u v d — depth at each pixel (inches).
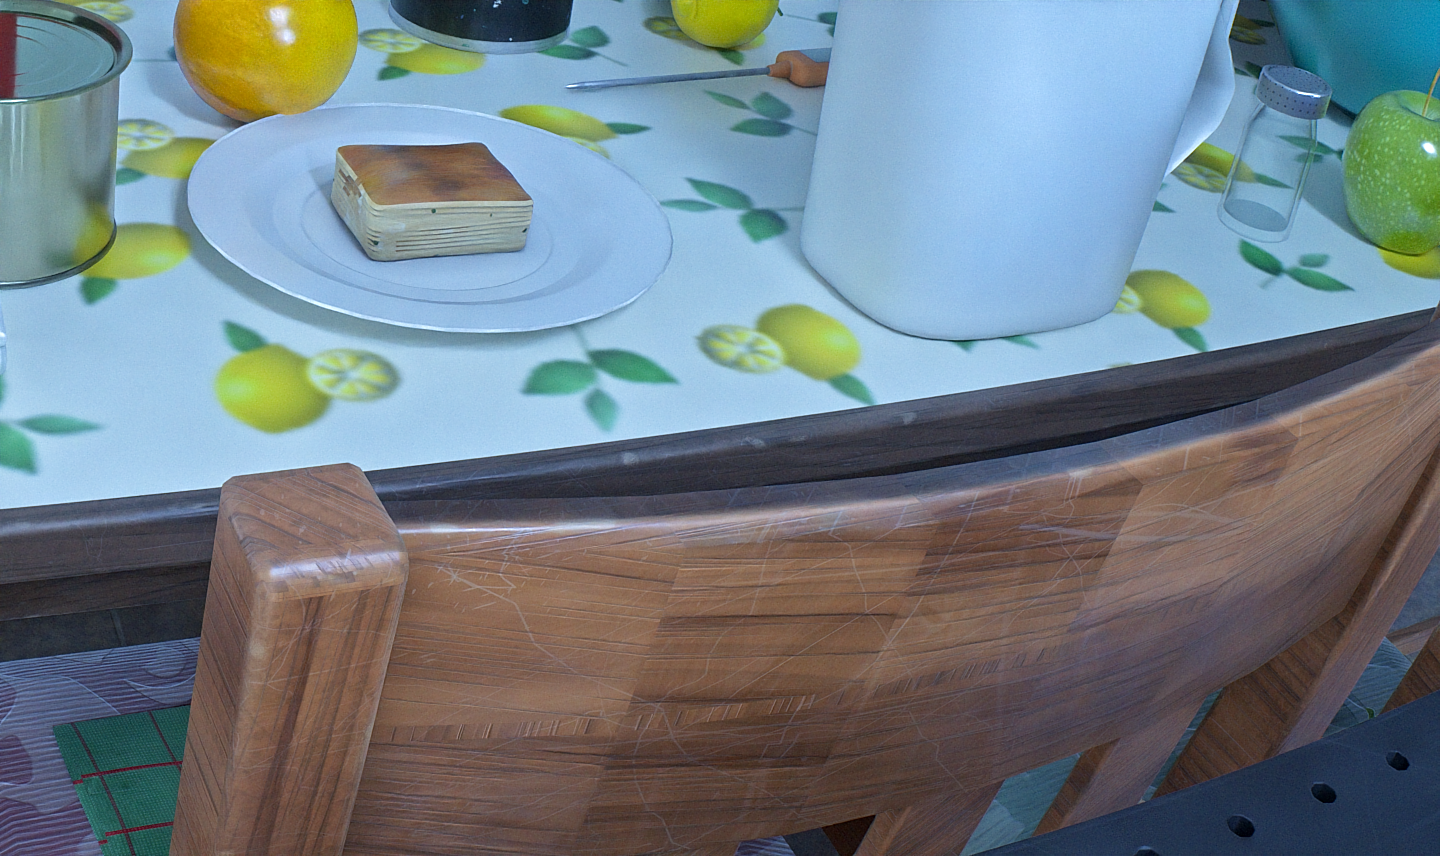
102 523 21.06
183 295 25.94
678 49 35.66
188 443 22.48
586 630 12.04
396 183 26.49
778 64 34.07
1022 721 13.72
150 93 32.73
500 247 26.81
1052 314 24.96
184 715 32.33
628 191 28.17
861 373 24.22
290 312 25.56
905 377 24.12
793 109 32.97
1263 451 12.57
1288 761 11.10
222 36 29.74
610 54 35.26
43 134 25.01
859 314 25.78
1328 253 27.82
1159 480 12.24
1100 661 13.59
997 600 12.57
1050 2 22.18
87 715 32.38
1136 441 12.74
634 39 36.09
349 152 27.79
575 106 32.76
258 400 23.43
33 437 22.52
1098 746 15.41
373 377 24.00
